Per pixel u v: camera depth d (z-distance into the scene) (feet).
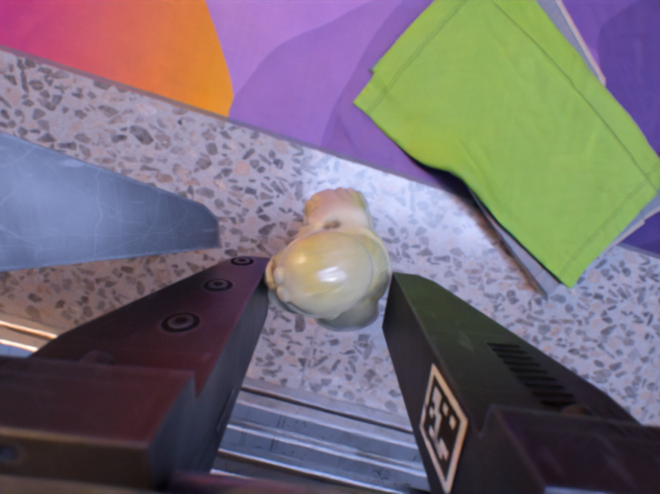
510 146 0.865
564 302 0.990
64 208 0.250
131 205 0.282
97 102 0.869
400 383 0.306
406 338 0.303
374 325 0.976
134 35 0.849
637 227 0.934
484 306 0.982
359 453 0.902
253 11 0.853
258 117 0.887
